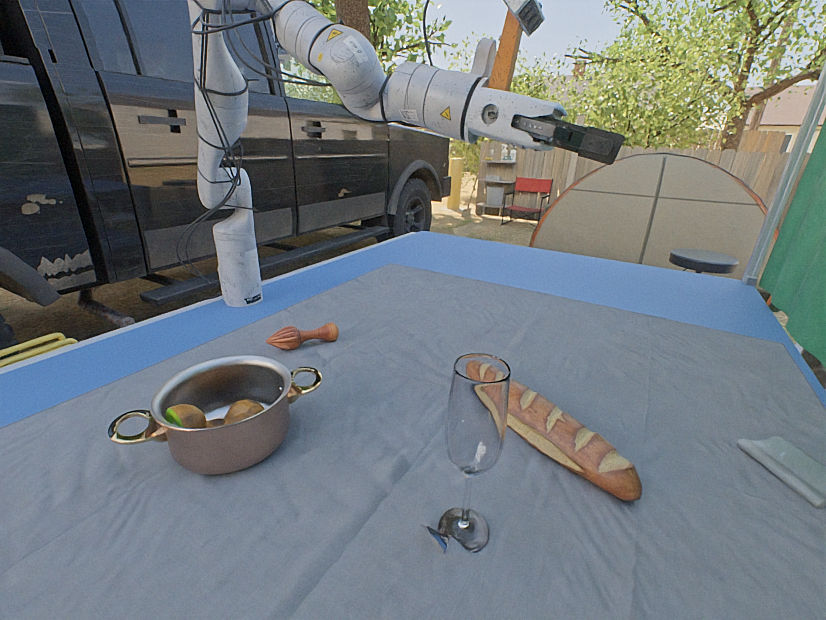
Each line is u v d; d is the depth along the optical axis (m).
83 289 2.130
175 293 1.966
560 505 0.485
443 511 0.470
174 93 1.822
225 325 0.905
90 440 0.557
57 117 1.517
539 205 6.328
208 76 0.692
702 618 0.373
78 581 0.384
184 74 3.093
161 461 0.526
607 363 0.807
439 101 0.473
